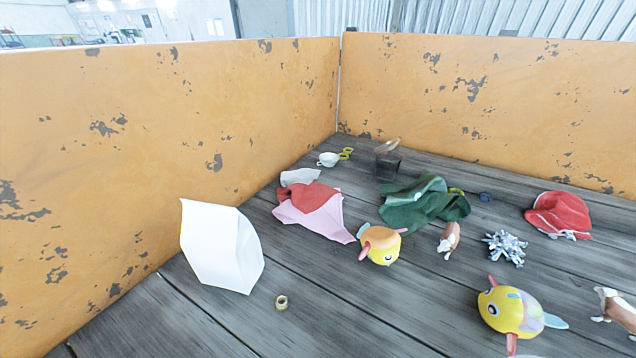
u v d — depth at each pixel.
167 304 0.490
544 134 0.860
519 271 0.571
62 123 0.345
